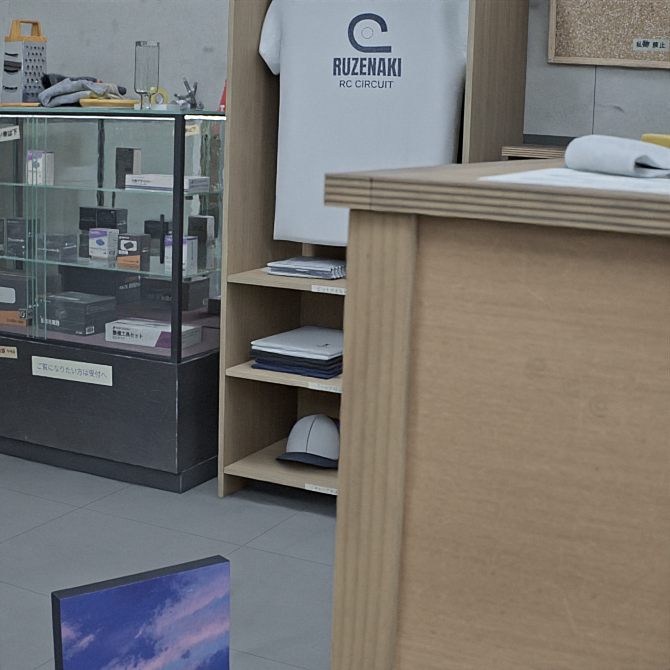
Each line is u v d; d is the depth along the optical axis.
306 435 2.868
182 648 1.830
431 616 0.746
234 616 2.168
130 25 3.204
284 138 2.738
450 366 0.712
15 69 2.921
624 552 0.681
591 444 0.680
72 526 2.597
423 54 2.542
